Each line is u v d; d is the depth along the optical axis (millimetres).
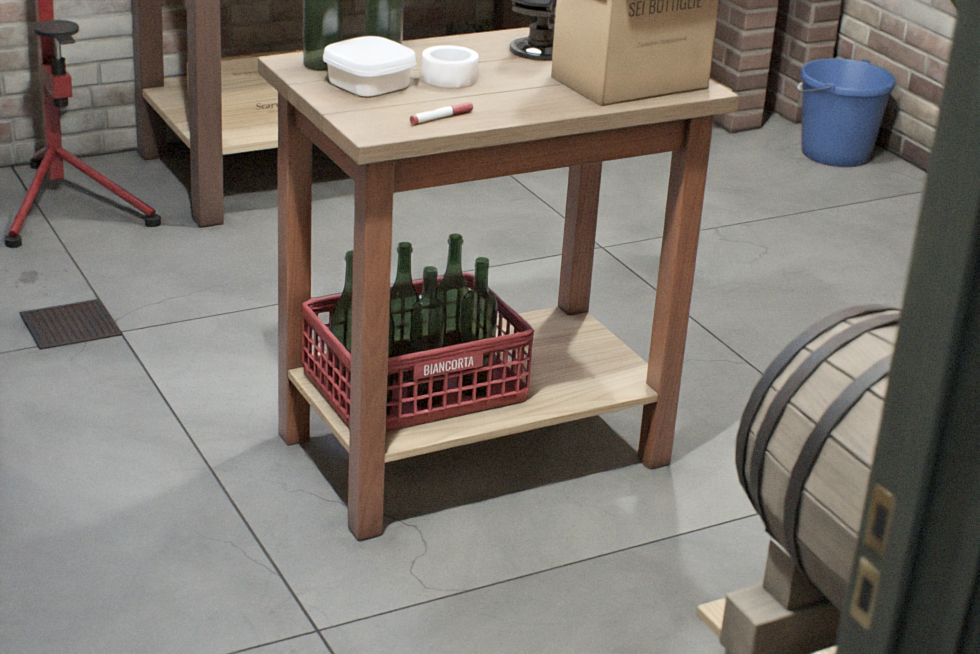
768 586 2435
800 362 2333
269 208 4787
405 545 3386
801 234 4828
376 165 3019
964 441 1566
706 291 4469
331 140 3182
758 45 5392
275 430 3742
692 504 3573
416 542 3397
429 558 3352
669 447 3676
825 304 4441
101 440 3666
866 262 4686
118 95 5012
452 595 3250
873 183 5199
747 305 4410
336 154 3172
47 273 4355
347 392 3362
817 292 4502
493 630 3160
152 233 4602
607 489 3606
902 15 5283
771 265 4634
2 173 4902
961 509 1586
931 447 1597
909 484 1629
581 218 3781
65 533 3357
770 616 2389
